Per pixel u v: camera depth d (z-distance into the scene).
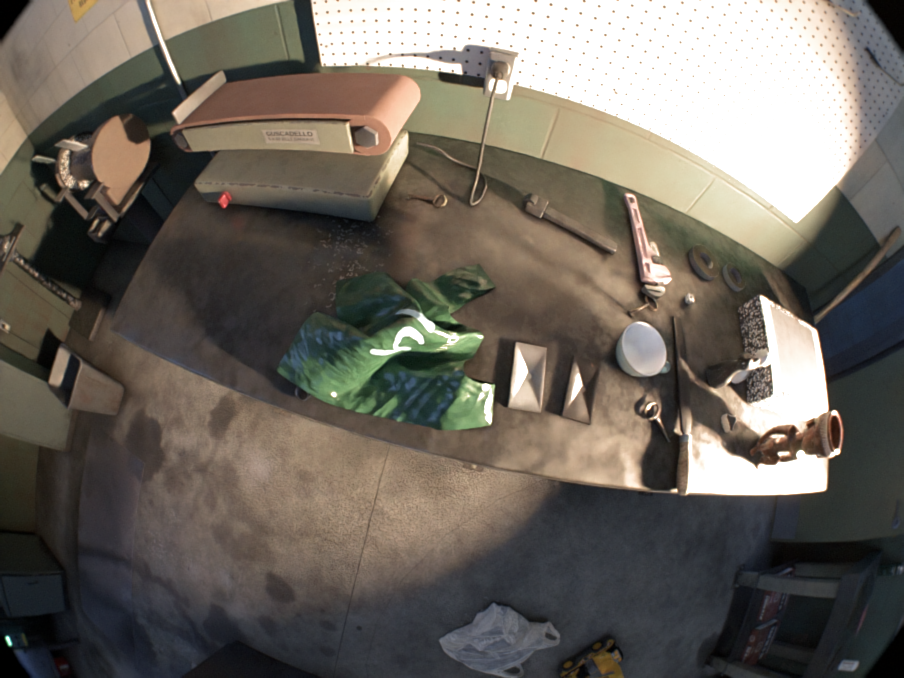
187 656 0.743
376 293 0.485
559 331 0.516
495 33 0.409
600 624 1.013
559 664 0.935
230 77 0.542
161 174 0.912
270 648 0.880
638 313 0.541
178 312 0.486
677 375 0.502
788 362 0.446
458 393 0.432
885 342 0.599
